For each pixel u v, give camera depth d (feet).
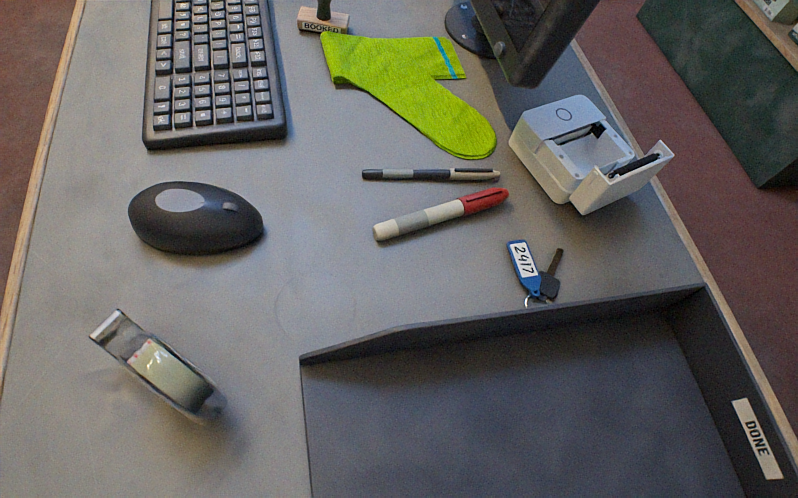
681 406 1.220
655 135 6.435
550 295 1.329
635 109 6.660
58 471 0.937
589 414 1.171
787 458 1.006
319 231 1.337
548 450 1.110
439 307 1.274
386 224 1.327
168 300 1.165
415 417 1.103
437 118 1.626
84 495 0.924
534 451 1.104
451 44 1.869
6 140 4.746
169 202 1.171
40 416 0.984
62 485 0.926
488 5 1.295
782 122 5.766
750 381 1.096
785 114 5.713
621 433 1.158
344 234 1.345
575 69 1.932
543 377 1.204
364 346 1.076
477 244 1.399
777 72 5.742
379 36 1.834
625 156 1.513
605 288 1.391
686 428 1.190
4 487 0.904
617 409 1.189
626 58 7.308
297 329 1.181
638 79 7.064
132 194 1.302
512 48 1.195
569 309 1.136
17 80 5.179
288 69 1.657
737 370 1.131
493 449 1.092
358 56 1.708
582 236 1.479
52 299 1.117
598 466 1.107
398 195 1.446
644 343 1.301
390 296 1.268
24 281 1.128
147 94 1.443
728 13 6.307
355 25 1.847
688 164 6.240
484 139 1.610
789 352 4.934
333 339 1.183
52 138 1.357
